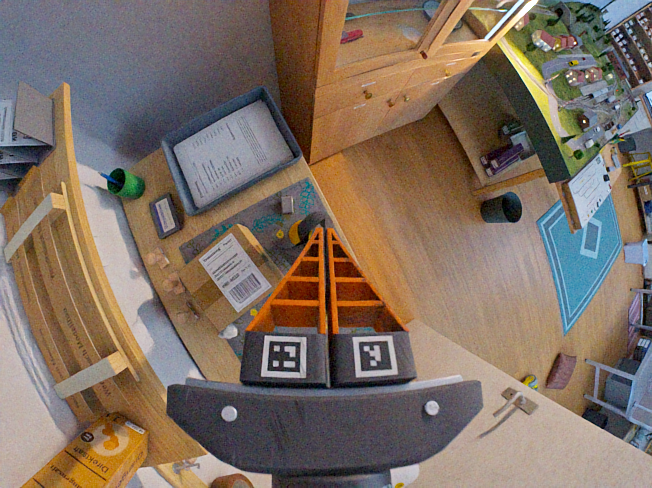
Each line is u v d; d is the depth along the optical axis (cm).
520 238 168.1
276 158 63.4
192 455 23.8
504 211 156.4
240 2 53.9
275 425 7.1
